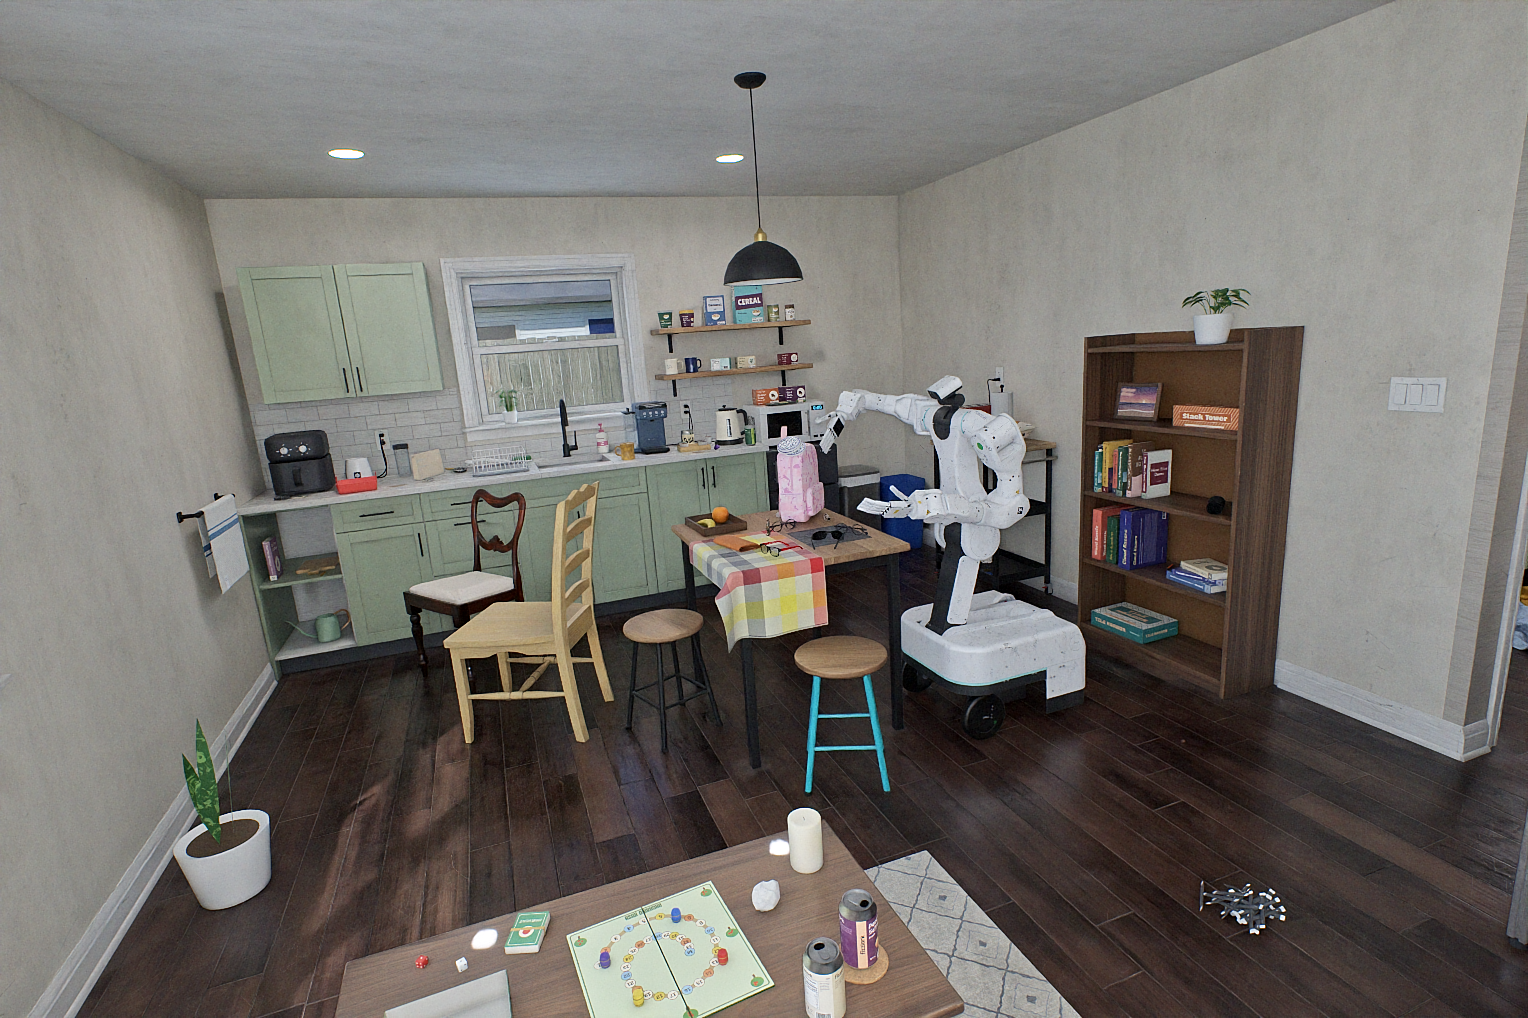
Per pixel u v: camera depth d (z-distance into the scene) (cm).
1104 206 361.3
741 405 514.4
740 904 150.9
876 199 521.1
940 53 260.1
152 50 214.0
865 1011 125.1
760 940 141.5
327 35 212.5
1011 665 282.1
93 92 241.3
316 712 349.9
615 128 320.4
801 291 514.4
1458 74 230.0
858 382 541.8
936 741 287.8
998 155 423.4
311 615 444.5
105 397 258.0
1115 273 360.8
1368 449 268.1
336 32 211.0
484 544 389.7
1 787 179.7
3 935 173.1
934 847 229.0
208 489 339.1
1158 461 332.0
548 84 263.0
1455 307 238.8
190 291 353.8
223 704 319.5
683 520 450.9
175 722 273.5
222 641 328.8
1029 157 402.9
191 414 332.4
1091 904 202.4
